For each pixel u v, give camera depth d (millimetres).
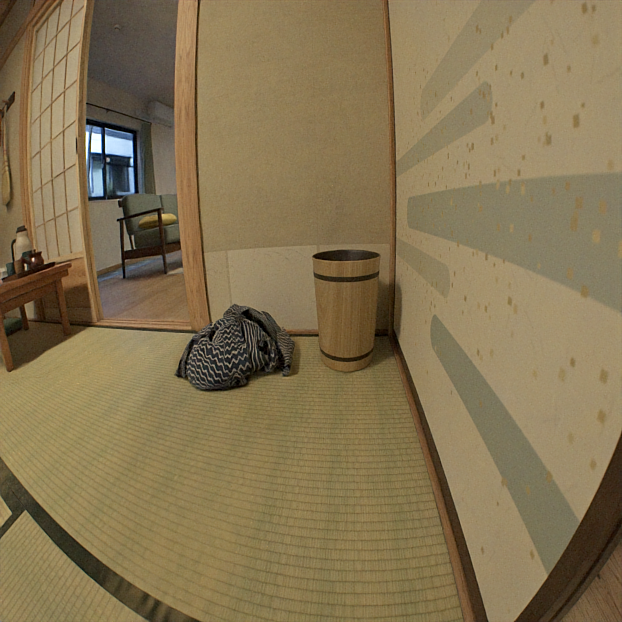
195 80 826
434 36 347
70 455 393
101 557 243
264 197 921
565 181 132
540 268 171
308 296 992
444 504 357
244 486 421
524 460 178
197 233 965
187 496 386
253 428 560
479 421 276
